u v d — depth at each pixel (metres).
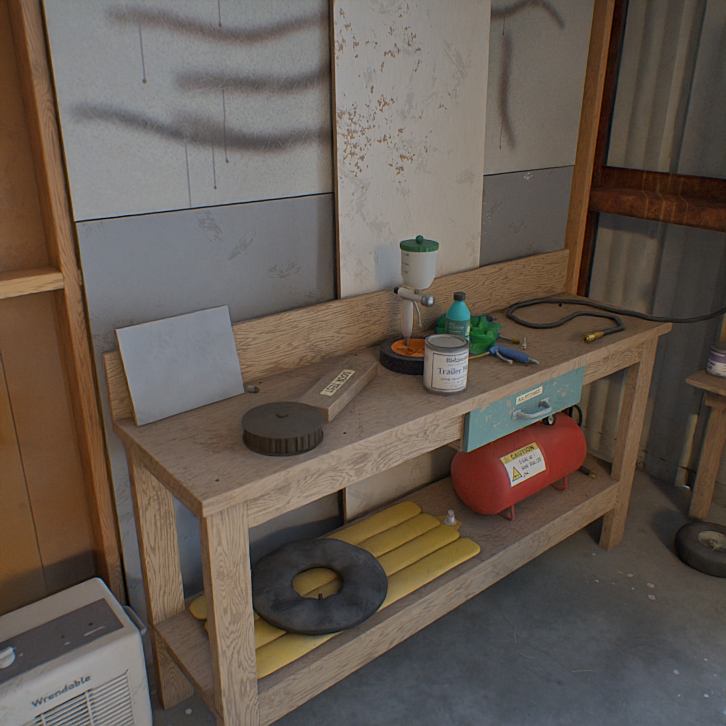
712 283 2.685
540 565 2.518
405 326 1.949
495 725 1.896
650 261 2.879
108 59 1.495
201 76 1.634
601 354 2.075
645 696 1.989
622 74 2.766
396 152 2.017
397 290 1.945
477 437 1.818
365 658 1.830
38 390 1.714
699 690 2.011
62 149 1.585
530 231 2.592
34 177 1.566
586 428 3.298
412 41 1.950
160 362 1.602
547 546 2.285
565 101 2.495
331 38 1.798
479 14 2.080
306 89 1.819
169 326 1.613
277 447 1.461
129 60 1.522
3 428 1.688
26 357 1.672
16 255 1.591
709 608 2.322
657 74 2.666
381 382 1.820
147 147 1.603
